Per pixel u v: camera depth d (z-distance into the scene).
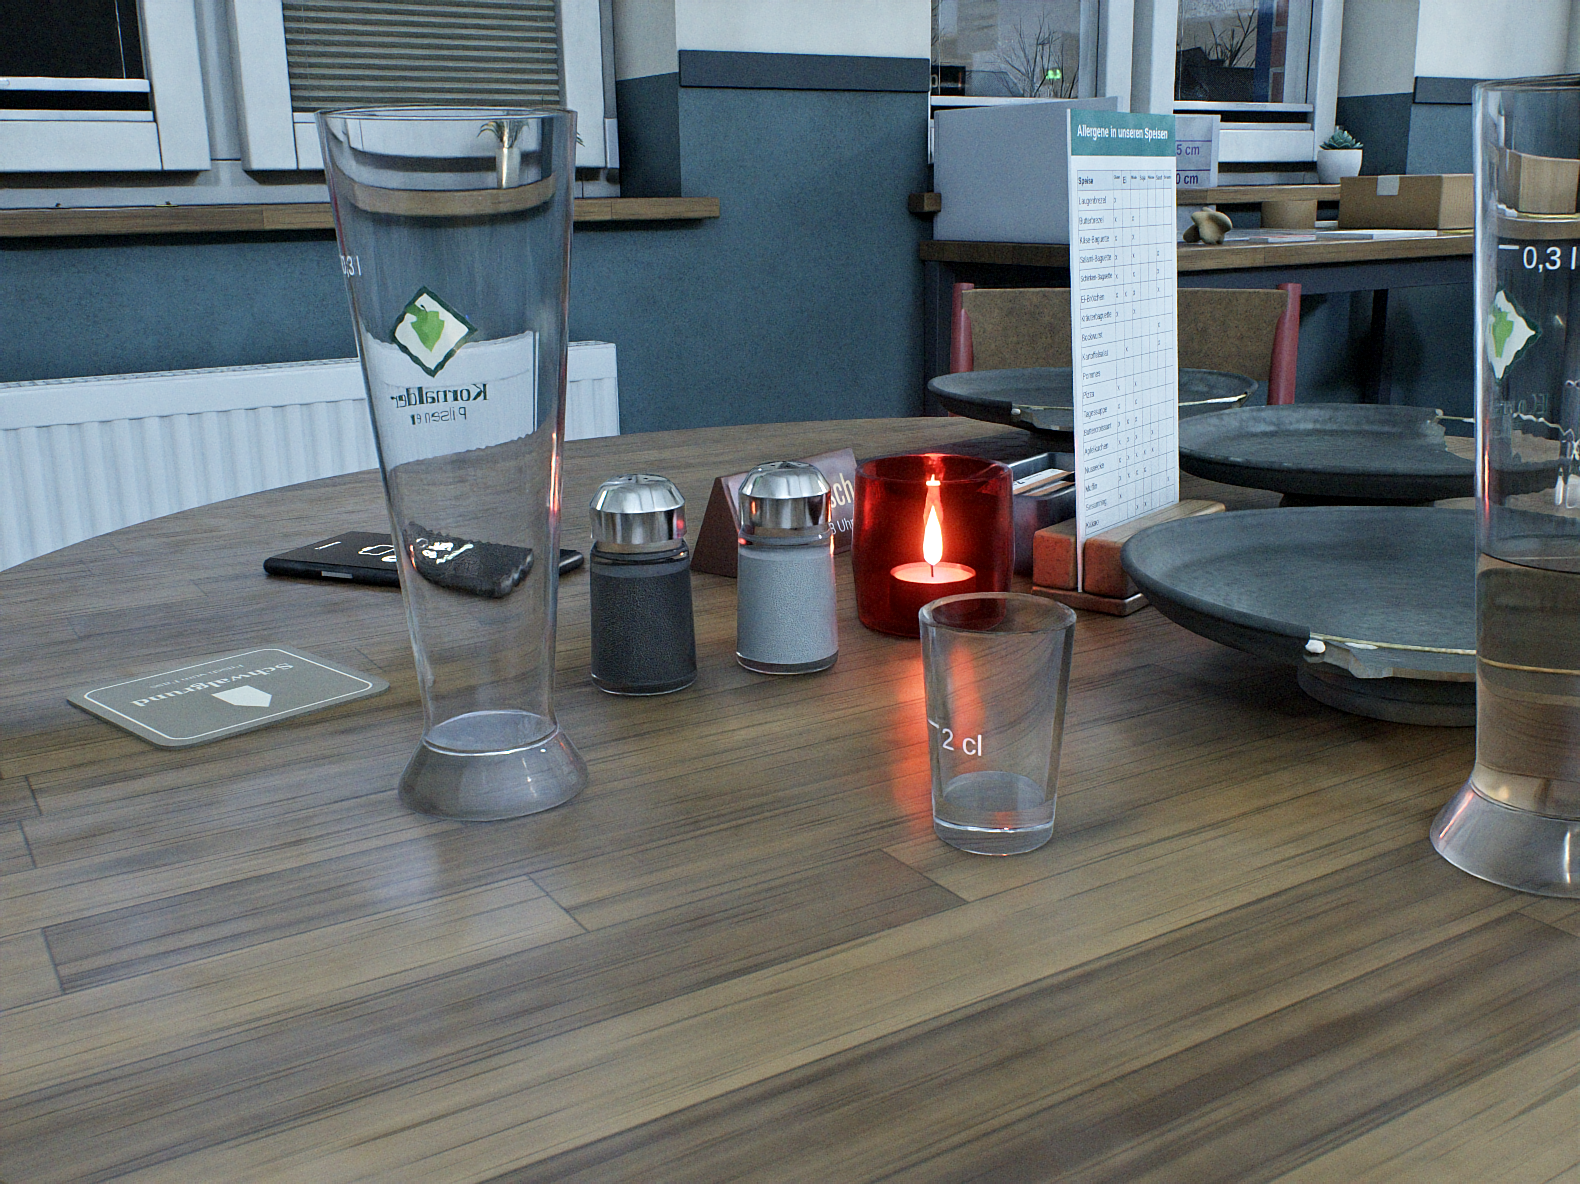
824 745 0.532
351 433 1.958
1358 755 0.515
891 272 2.471
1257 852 0.442
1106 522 0.708
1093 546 0.683
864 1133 0.314
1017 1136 0.312
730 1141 0.312
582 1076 0.336
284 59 2.049
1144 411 0.730
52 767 0.523
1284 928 0.397
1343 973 0.374
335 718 0.568
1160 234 0.728
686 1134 0.315
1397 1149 0.306
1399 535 0.662
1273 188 2.832
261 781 0.508
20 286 1.814
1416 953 0.383
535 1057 0.344
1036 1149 0.308
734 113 2.265
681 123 2.223
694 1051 0.345
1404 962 0.379
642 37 2.276
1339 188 2.927
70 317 1.849
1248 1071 0.334
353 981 0.378
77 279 1.845
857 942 0.393
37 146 1.916
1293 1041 0.345
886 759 0.518
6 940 0.402
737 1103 0.325
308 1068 0.341
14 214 1.756
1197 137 2.718
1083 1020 0.355
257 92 2.040
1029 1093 0.327
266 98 2.047
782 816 0.473
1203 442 0.913
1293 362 1.608
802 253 2.376
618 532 0.571
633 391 2.270
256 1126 0.320
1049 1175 0.300
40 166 1.922
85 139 1.943
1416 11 3.016
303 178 2.151
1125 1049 0.343
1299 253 2.158
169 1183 0.302
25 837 0.466
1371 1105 0.321
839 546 0.809
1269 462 0.769
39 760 0.530
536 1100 0.327
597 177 2.383
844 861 0.441
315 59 2.088
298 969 0.384
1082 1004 0.362
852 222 2.413
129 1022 0.361
